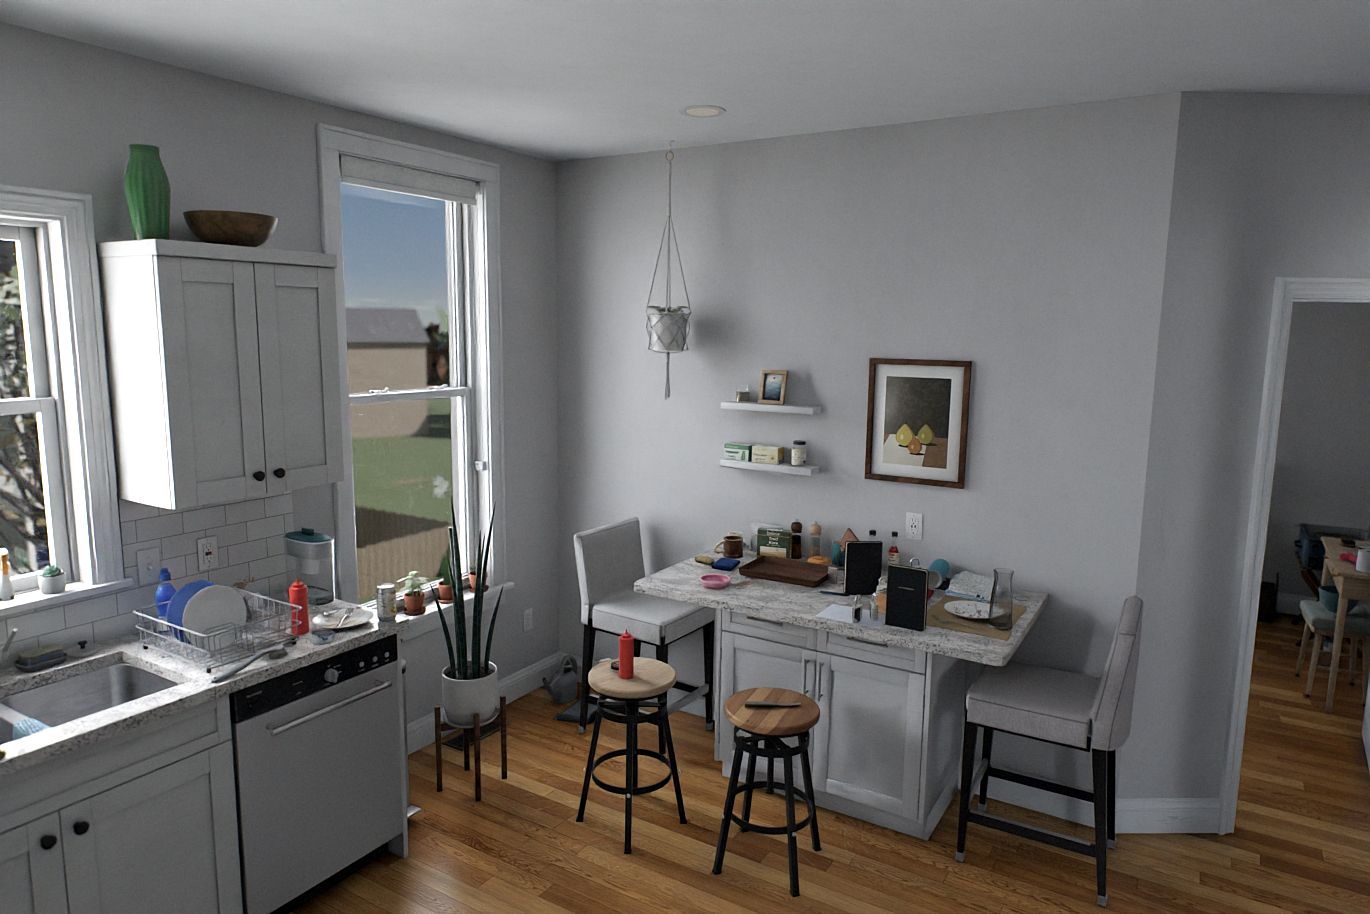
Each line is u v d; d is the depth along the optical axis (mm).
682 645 4435
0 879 2127
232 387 2804
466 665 3629
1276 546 6135
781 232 3887
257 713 2645
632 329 4369
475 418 4273
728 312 4073
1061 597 3446
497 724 4289
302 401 3021
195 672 2598
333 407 3119
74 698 2660
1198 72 2821
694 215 4108
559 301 4591
